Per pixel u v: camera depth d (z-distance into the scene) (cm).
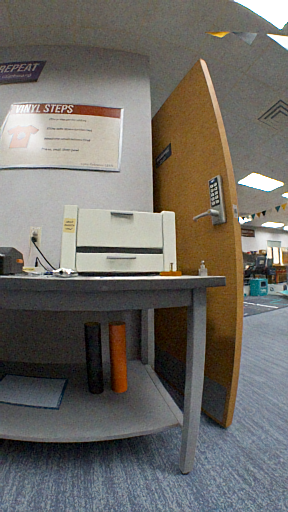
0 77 97.6
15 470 33.8
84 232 62.0
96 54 124.4
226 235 76.0
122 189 115.3
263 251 829.8
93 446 54.5
